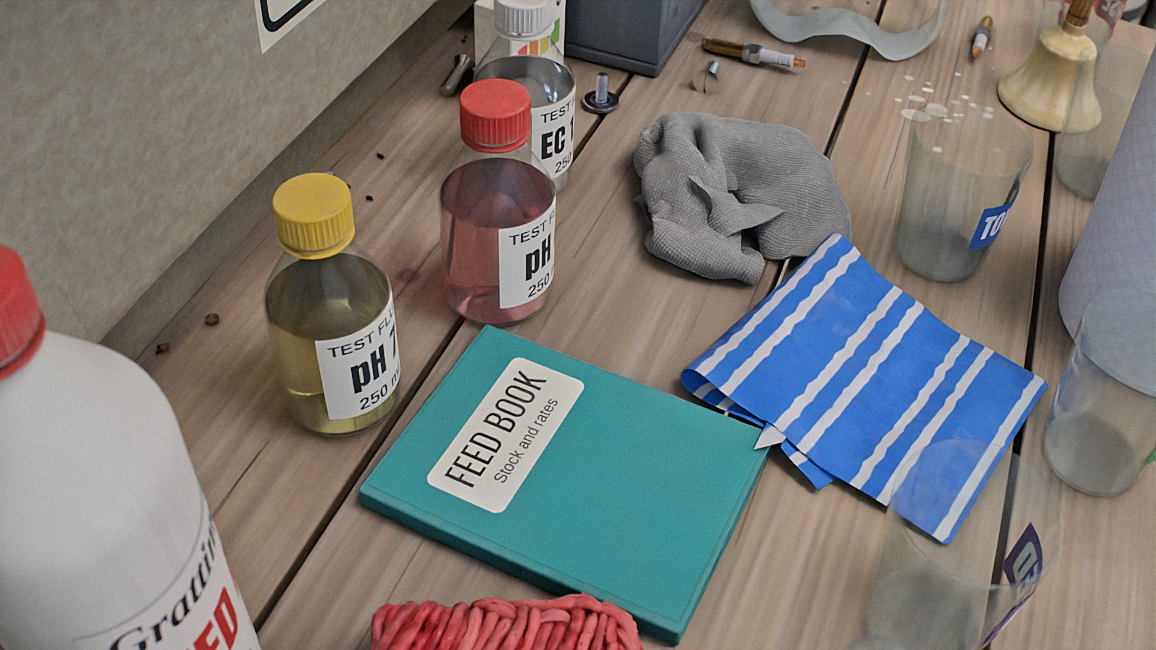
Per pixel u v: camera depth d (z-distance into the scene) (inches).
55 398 11.01
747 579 19.13
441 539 19.25
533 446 20.41
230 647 14.50
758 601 18.82
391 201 26.09
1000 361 22.80
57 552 10.99
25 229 17.29
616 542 18.98
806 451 20.85
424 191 26.41
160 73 19.58
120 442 11.55
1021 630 18.45
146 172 20.08
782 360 22.04
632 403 21.27
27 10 15.83
